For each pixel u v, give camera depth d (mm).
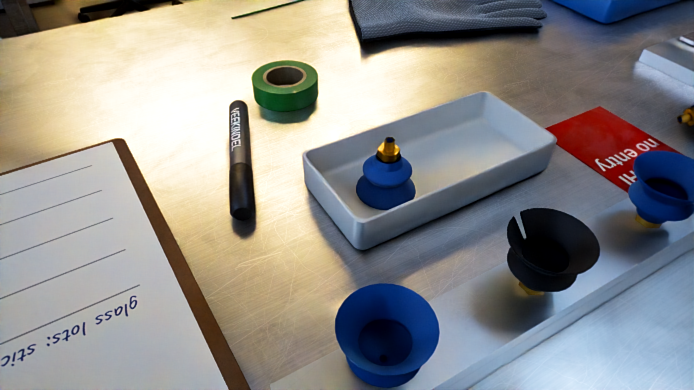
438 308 263
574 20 601
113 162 393
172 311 293
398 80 495
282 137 424
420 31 556
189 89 480
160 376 263
